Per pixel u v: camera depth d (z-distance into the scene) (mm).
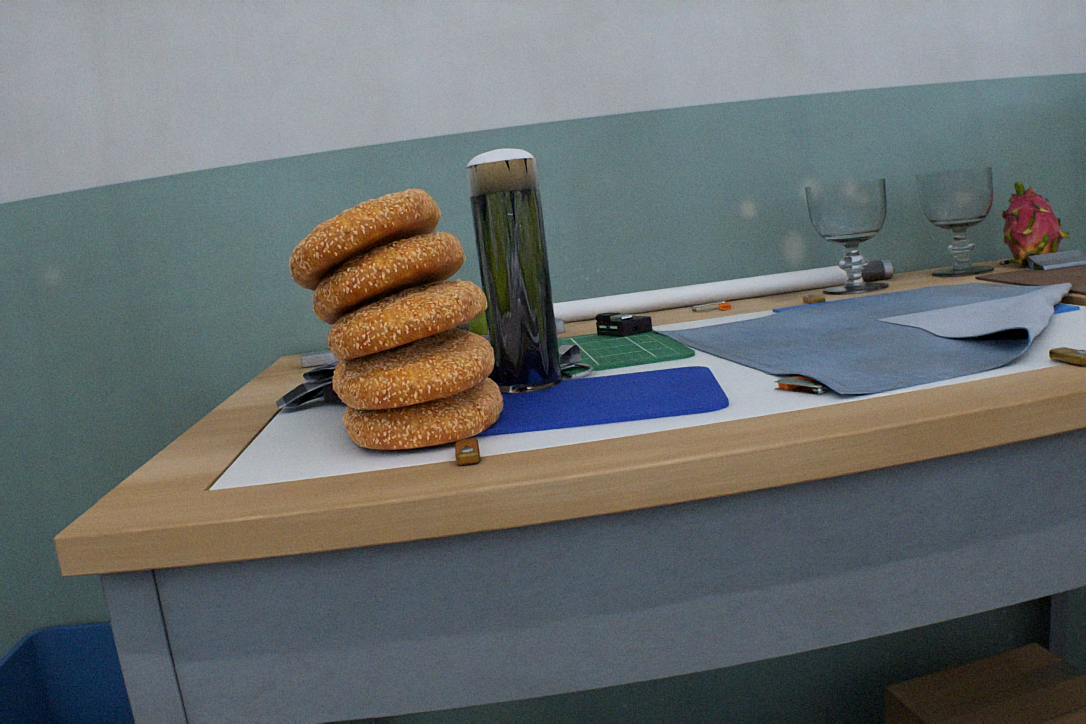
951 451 502
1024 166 1245
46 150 1203
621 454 525
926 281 1109
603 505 498
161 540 493
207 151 1211
